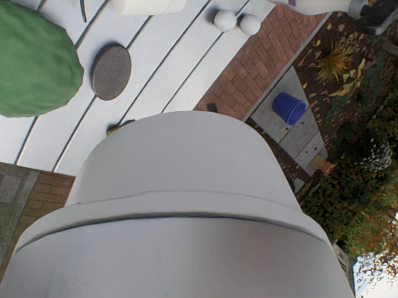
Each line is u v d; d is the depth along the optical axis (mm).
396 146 4986
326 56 2247
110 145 69
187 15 397
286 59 1879
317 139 3717
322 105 2968
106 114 430
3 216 1184
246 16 450
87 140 438
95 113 414
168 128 68
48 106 326
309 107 2743
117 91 393
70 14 287
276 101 2132
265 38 1579
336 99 3177
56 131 386
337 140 4643
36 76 269
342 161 5638
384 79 4248
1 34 215
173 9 308
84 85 369
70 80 311
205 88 540
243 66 1638
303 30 1762
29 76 264
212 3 408
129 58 369
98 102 404
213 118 74
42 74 273
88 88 376
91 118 415
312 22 1763
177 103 519
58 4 269
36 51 250
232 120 77
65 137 405
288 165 3612
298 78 2176
